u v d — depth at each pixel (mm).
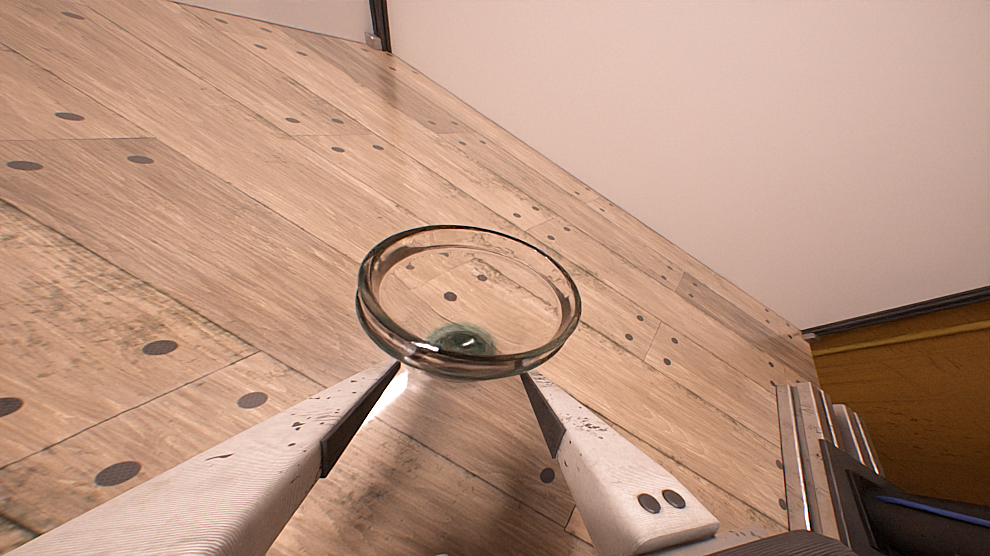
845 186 336
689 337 342
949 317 488
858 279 409
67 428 109
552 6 331
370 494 135
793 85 292
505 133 473
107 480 106
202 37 282
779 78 293
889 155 300
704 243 475
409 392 169
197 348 140
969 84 246
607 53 341
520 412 192
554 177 452
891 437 780
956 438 680
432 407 170
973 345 504
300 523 120
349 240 215
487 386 193
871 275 397
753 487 243
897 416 712
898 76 259
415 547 131
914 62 250
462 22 386
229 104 245
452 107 443
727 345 370
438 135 371
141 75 223
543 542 154
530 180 409
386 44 453
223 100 244
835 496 220
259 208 199
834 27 254
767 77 296
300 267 186
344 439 63
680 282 422
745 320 442
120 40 235
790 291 471
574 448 67
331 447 56
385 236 232
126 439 114
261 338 153
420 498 142
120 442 112
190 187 186
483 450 168
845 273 410
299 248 194
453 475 154
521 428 186
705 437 253
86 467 106
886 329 555
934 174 296
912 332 536
